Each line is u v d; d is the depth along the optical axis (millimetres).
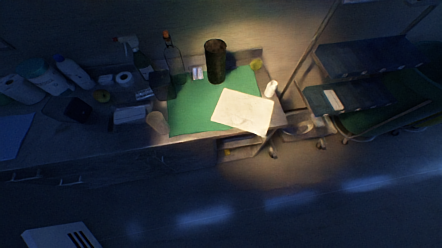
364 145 1596
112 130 704
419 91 920
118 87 821
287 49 942
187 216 1299
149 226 1265
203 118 742
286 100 1495
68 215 1294
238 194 1378
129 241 1220
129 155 774
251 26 772
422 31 1009
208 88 823
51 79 698
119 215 1298
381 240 1238
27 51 689
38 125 718
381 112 1166
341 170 1481
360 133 1368
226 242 1223
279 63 1035
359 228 1273
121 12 622
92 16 617
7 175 722
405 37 1030
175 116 745
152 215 1300
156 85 681
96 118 737
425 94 907
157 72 717
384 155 1551
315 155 1544
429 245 1227
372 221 1296
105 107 765
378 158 1536
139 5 612
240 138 1051
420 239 1244
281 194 1382
